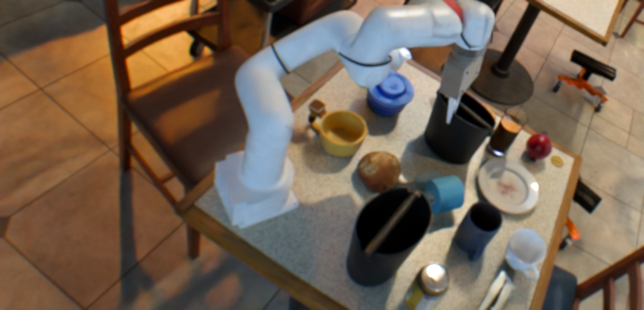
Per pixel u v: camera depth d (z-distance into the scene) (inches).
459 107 48.36
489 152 52.69
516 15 136.64
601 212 91.12
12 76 61.94
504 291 38.63
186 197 34.91
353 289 35.14
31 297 44.45
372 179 42.25
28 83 62.36
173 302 50.73
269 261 34.04
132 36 77.44
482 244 39.38
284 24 87.84
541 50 127.79
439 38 37.05
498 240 44.15
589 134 108.49
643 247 50.43
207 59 58.86
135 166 61.12
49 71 65.33
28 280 45.46
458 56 41.66
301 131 44.77
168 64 76.64
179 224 58.06
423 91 56.06
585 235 85.15
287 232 36.51
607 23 88.52
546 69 121.91
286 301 56.68
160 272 52.57
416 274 34.49
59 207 52.54
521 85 111.09
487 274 40.84
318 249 36.52
